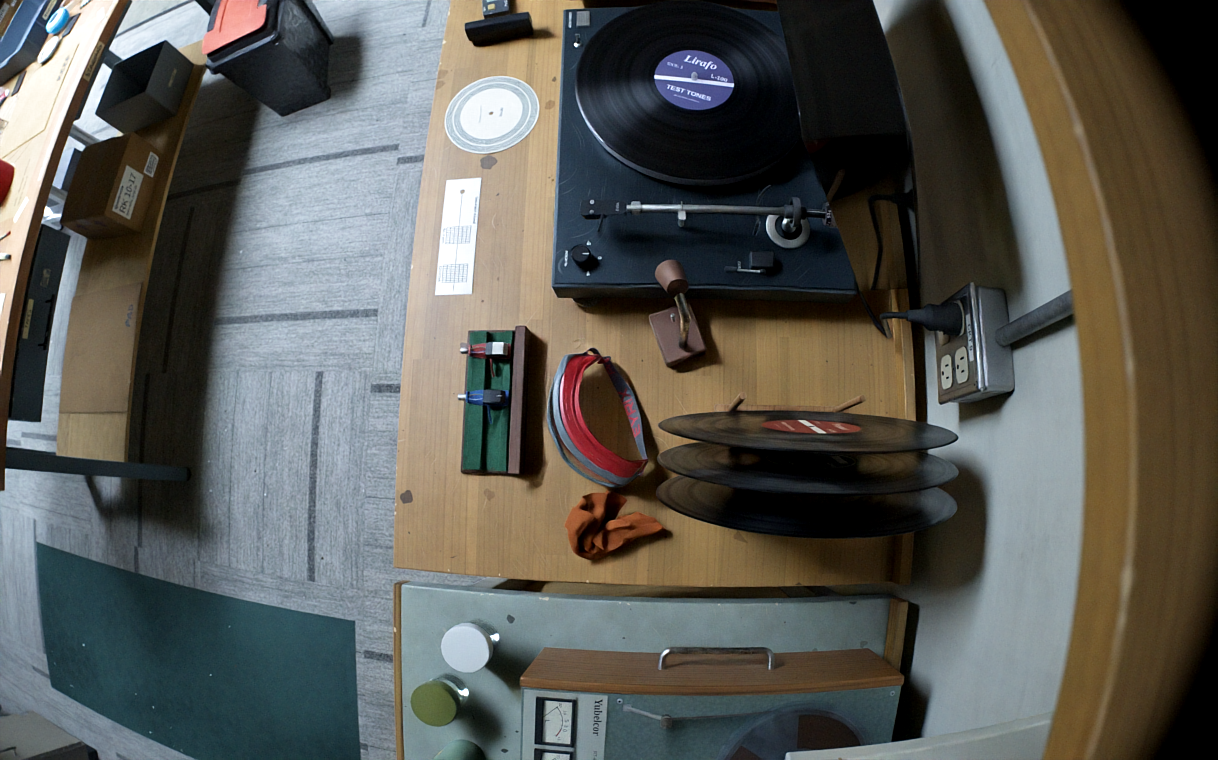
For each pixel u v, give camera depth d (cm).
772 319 77.5
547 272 82.8
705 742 58.4
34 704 189.4
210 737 172.4
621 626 75.8
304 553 174.4
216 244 193.5
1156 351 7.4
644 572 76.2
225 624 175.8
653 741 59.2
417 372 83.8
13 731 152.1
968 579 56.9
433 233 86.0
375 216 183.9
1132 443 7.4
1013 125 43.8
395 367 176.5
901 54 68.5
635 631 75.5
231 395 184.7
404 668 79.3
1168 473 7.1
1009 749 28.1
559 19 87.9
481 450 79.5
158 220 174.7
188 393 187.9
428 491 81.6
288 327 184.0
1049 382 42.9
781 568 73.6
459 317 83.9
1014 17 9.2
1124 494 7.5
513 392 78.4
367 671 167.2
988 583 52.0
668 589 127.4
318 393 179.5
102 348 171.6
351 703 166.5
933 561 67.5
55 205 197.8
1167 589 6.8
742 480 51.0
